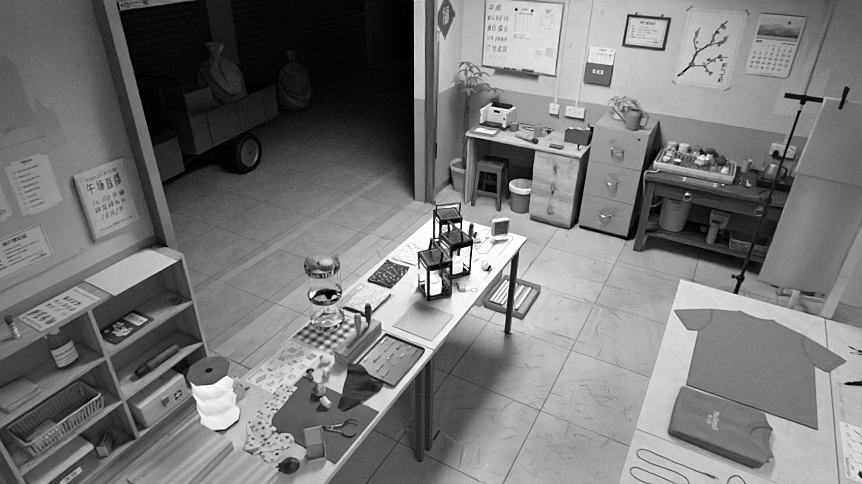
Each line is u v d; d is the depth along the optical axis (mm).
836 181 2751
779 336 2642
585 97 4981
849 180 2724
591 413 3206
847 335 2657
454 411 3212
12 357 2387
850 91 3993
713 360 2495
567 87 5022
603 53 4733
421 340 2605
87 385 2639
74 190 2441
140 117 2537
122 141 2581
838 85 4014
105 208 2582
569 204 4935
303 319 3930
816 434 2140
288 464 1944
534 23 4905
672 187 4385
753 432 2116
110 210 2607
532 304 4108
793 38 4018
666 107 4676
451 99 5463
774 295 4230
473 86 5483
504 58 5185
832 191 2805
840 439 2119
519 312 3928
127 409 2735
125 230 2714
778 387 2351
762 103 4308
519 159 5538
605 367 3537
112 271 2647
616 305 4106
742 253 4436
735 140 4521
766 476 1976
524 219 5261
